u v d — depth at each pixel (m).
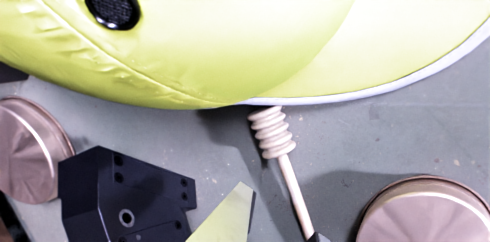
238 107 0.224
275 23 0.127
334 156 0.219
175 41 0.122
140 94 0.156
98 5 0.112
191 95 0.157
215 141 0.239
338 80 0.182
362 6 0.151
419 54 0.170
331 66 0.174
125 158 0.207
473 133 0.191
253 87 0.165
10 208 0.344
